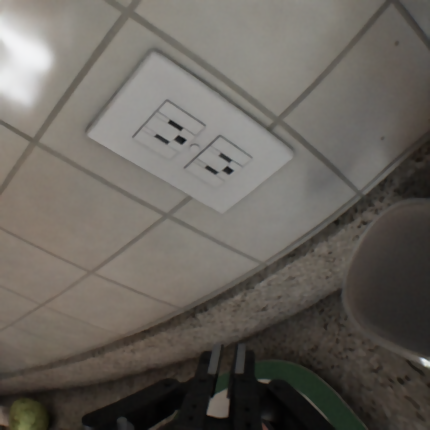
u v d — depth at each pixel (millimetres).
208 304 348
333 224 263
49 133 254
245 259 304
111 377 531
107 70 220
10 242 337
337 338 272
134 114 228
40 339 486
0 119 253
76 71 223
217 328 366
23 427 557
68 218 302
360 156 224
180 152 239
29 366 603
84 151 258
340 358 258
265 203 262
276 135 227
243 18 188
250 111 220
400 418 216
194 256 309
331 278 292
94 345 467
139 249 313
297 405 134
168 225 289
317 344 287
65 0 199
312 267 283
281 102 213
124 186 271
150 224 292
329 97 204
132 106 225
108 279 349
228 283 330
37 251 338
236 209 269
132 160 249
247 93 214
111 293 365
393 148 215
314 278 294
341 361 256
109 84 225
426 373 215
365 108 203
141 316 390
